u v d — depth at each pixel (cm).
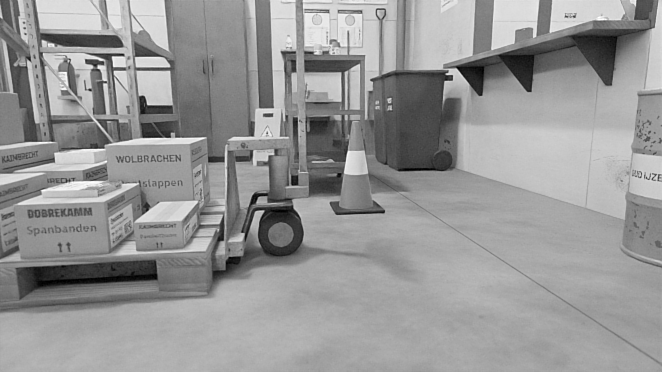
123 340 107.4
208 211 182.4
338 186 322.9
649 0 243.6
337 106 309.4
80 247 127.3
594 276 145.1
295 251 173.4
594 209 237.5
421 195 285.1
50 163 180.1
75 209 125.4
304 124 165.9
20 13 476.5
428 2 478.7
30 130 497.0
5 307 126.1
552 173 272.1
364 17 521.6
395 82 382.6
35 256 126.2
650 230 155.4
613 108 222.4
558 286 137.1
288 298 129.8
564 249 172.9
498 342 104.4
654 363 96.1
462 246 177.6
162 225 130.7
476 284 138.9
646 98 155.5
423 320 115.5
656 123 151.3
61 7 480.2
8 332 112.7
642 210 157.8
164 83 506.1
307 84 506.2
